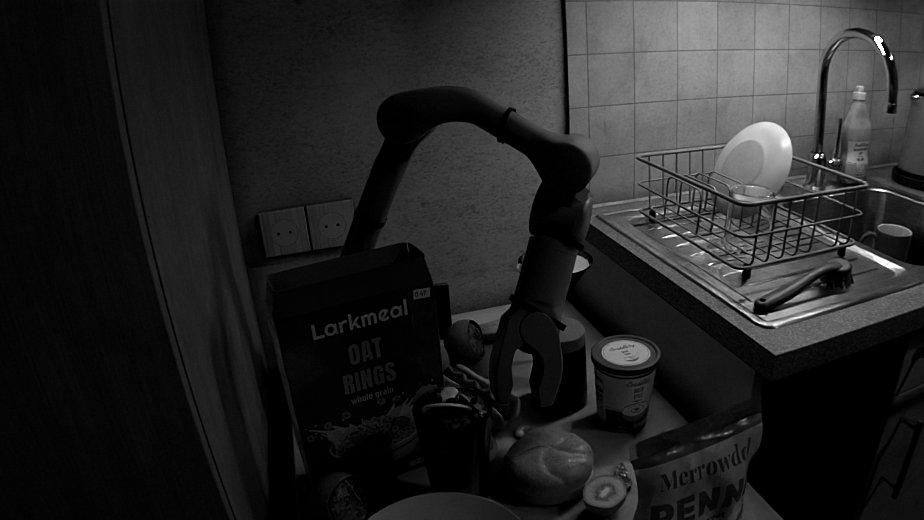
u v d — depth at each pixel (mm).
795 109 1311
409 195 1147
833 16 1259
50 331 450
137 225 446
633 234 1086
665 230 1116
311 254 1132
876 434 907
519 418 905
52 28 380
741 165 1059
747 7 1193
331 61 1027
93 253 442
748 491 716
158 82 555
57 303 445
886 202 1257
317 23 999
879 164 1447
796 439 1113
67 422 479
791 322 760
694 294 862
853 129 1257
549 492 717
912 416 910
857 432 949
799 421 1101
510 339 765
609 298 1129
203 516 548
